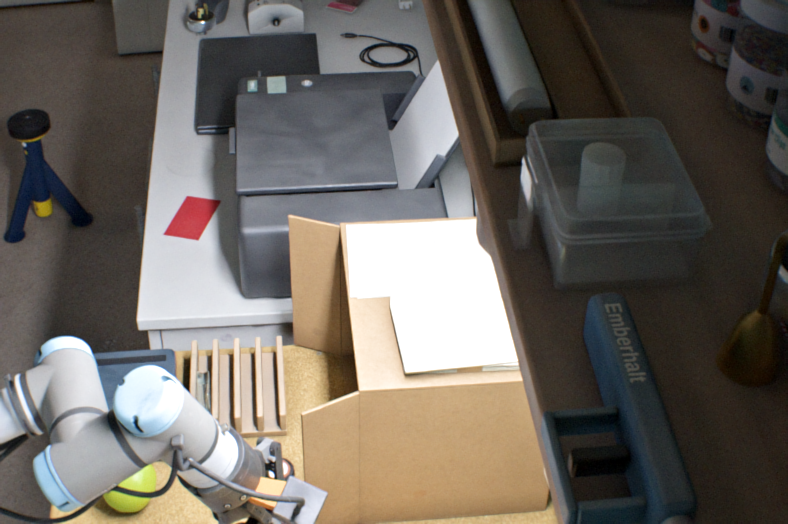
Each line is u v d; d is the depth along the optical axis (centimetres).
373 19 247.4
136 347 282.2
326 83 201.6
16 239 312.7
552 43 75.5
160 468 153.6
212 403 157.3
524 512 148.9
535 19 77.9
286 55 231.2
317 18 247.6
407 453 139.8
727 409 51.4
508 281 58.1
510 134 67.2
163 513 147.9
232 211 196.1
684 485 44.5
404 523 147.5
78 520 146.5
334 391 165.0
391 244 152.3
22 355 279.3
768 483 48.1
